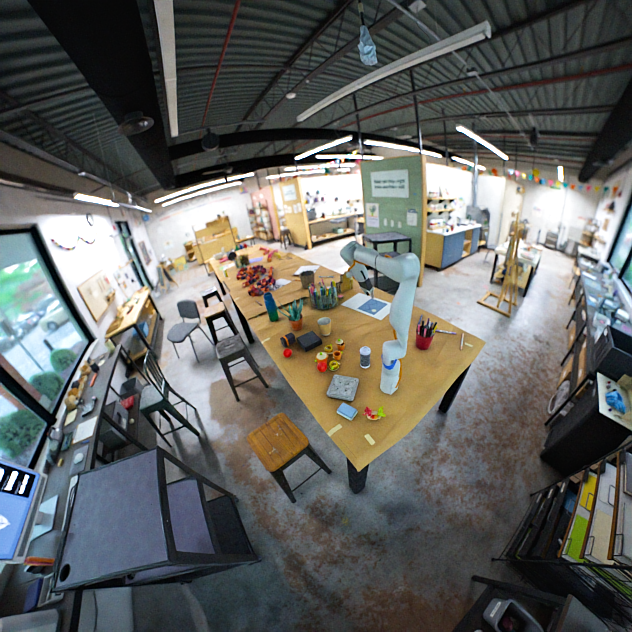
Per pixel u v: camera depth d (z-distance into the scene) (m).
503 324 2.635
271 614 0.631
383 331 1.551
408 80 2.051
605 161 1.226
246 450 1.782
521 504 0.883
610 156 1.096
